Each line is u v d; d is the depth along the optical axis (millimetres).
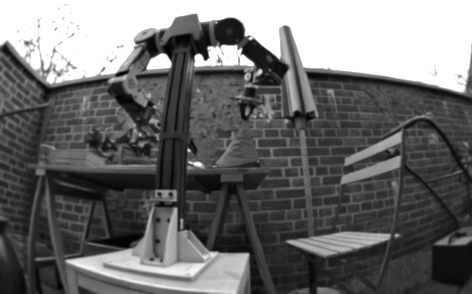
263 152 1486
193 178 741
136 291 272
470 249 553
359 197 1409
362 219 1354
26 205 1183
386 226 1343
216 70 1660
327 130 1571
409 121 781
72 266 282
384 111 1671
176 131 526
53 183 729
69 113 1502
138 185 1042
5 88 938
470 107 1851
